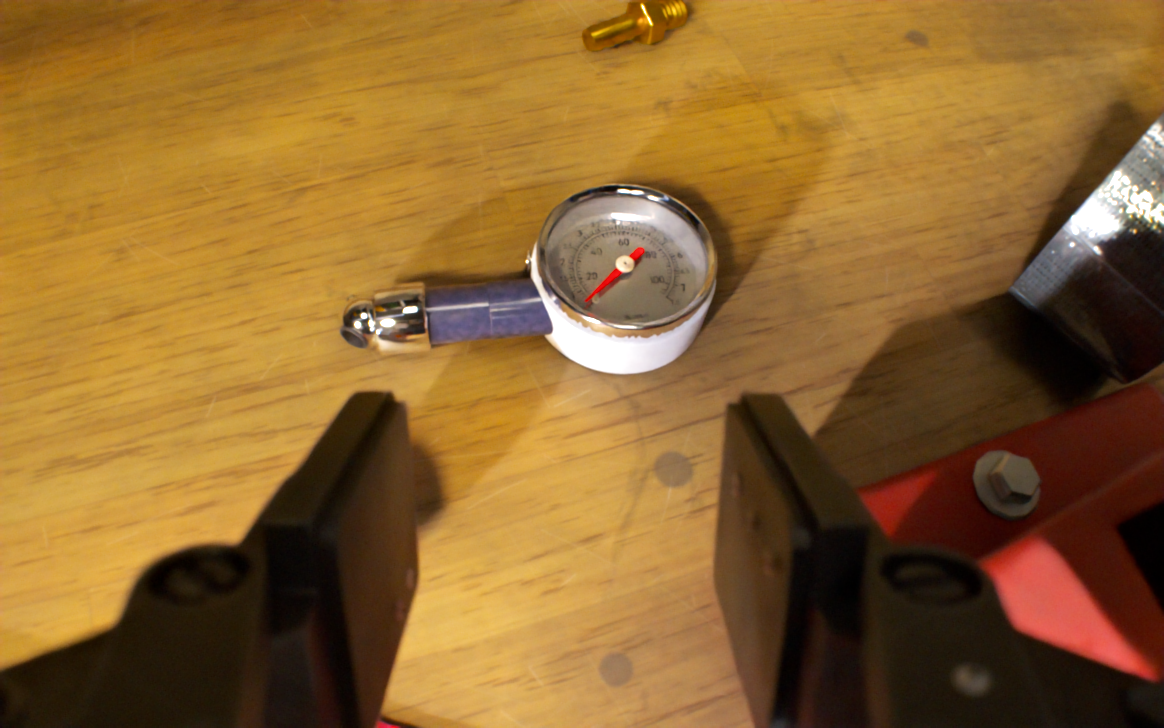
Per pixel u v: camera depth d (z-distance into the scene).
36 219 0.262
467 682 0.204
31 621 0.198
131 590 0.066
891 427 0.252
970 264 0.289
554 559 0.223
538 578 0.220
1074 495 0.213
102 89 0.295
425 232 0.273
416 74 0.310
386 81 0.307
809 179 0.301
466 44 0.321
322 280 0.260
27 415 0.227
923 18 0.363
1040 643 0.069
